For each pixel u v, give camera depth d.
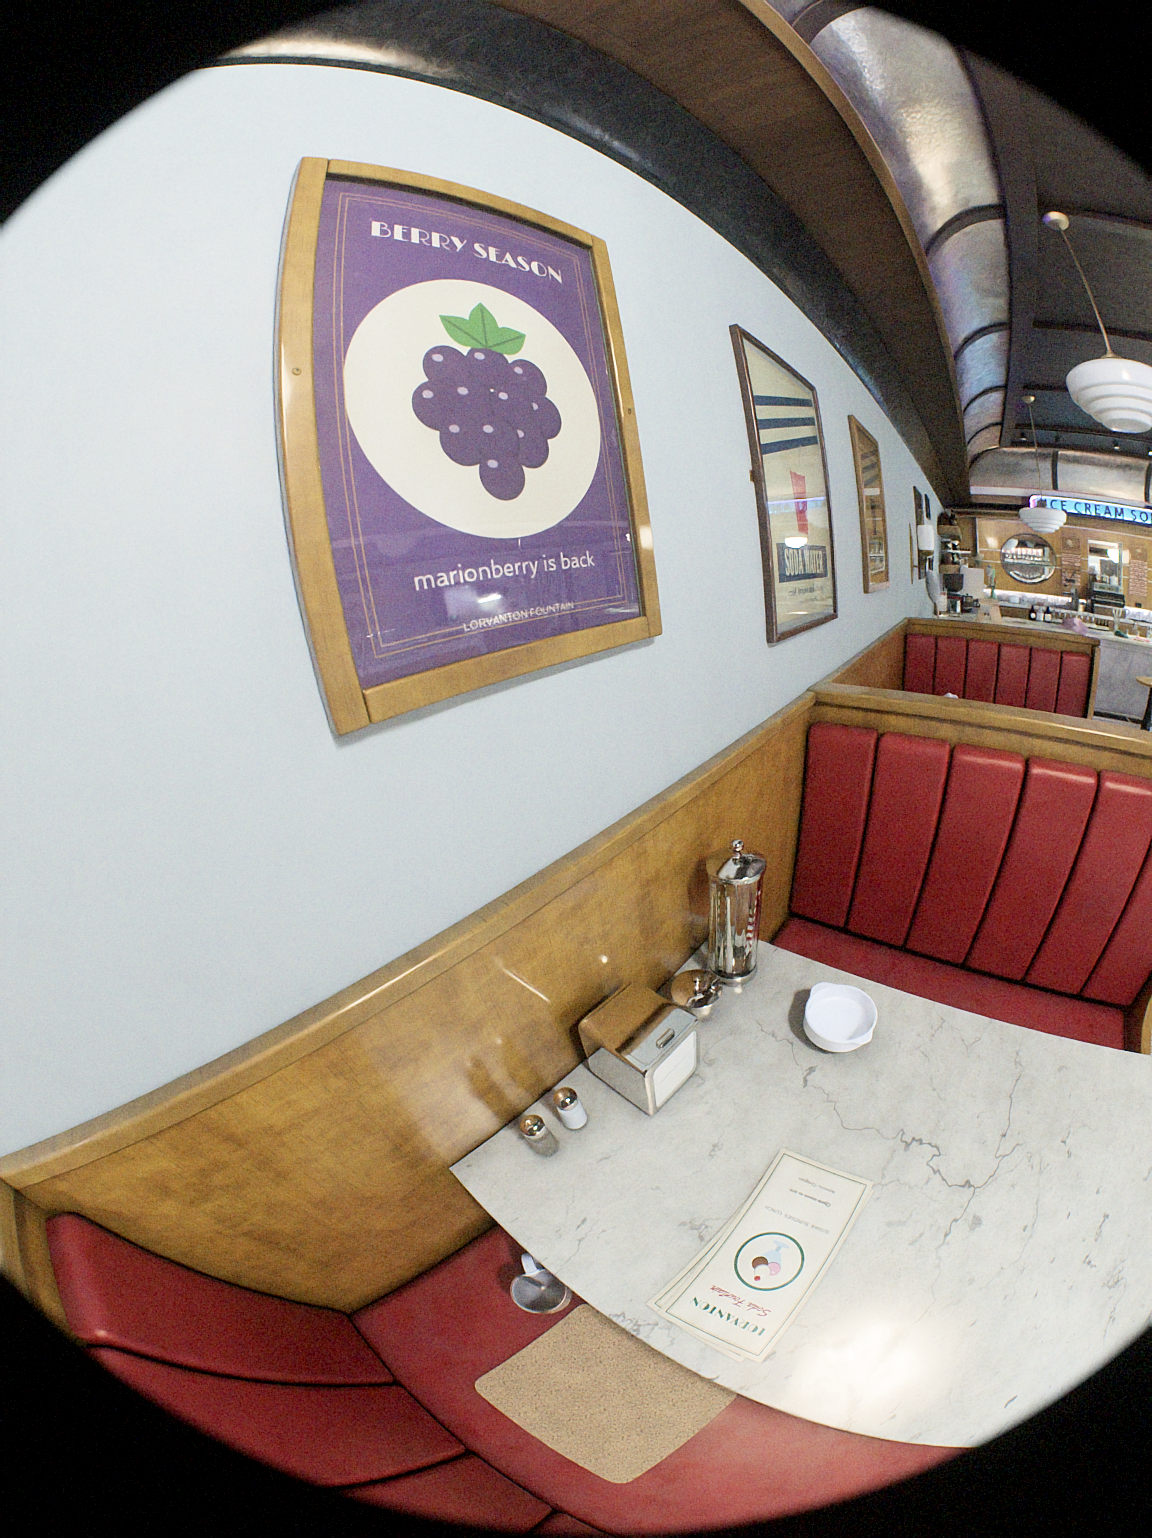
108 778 0.211
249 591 0.272
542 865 0.539
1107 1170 0.187
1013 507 4.323
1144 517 2.764
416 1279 0.415
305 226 0.167
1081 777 0.635
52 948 0.168
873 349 1.157
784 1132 0.471
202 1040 0.263
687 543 0.642
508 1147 0.500
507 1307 0.379
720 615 0.738
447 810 0.435
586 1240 0.362
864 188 0.375
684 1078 0.577
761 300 0.725
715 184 0.441
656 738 0.661
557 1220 0.391
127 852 0.225
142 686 0.225
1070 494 3.486
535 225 0.317
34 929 0.157
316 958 0.349
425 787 0.414
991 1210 0.247
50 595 0.157
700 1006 0.654
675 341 0.547
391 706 0.356
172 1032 0.243
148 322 0.133
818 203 0.469
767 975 0.754
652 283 0.487
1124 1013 0.555
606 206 0.384
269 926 0.315
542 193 0.314
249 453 0.241
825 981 0.711
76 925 0.188
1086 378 0.661
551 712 0.511
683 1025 0.541
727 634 0.763
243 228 0.140
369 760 0.370
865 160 0.285
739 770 0.836
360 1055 0.368
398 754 0.389
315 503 0.275
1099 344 0.998
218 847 0.281
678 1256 0.330
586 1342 0.314
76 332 0.088
